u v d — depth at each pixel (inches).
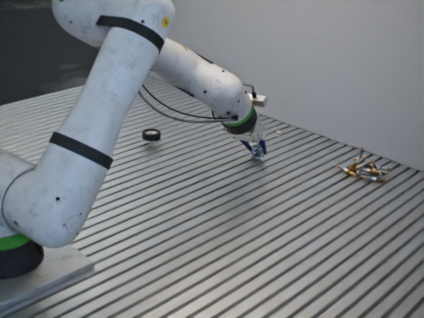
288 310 43.39
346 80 71.53
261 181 63.69
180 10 89.61
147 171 65.06
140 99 88.73
